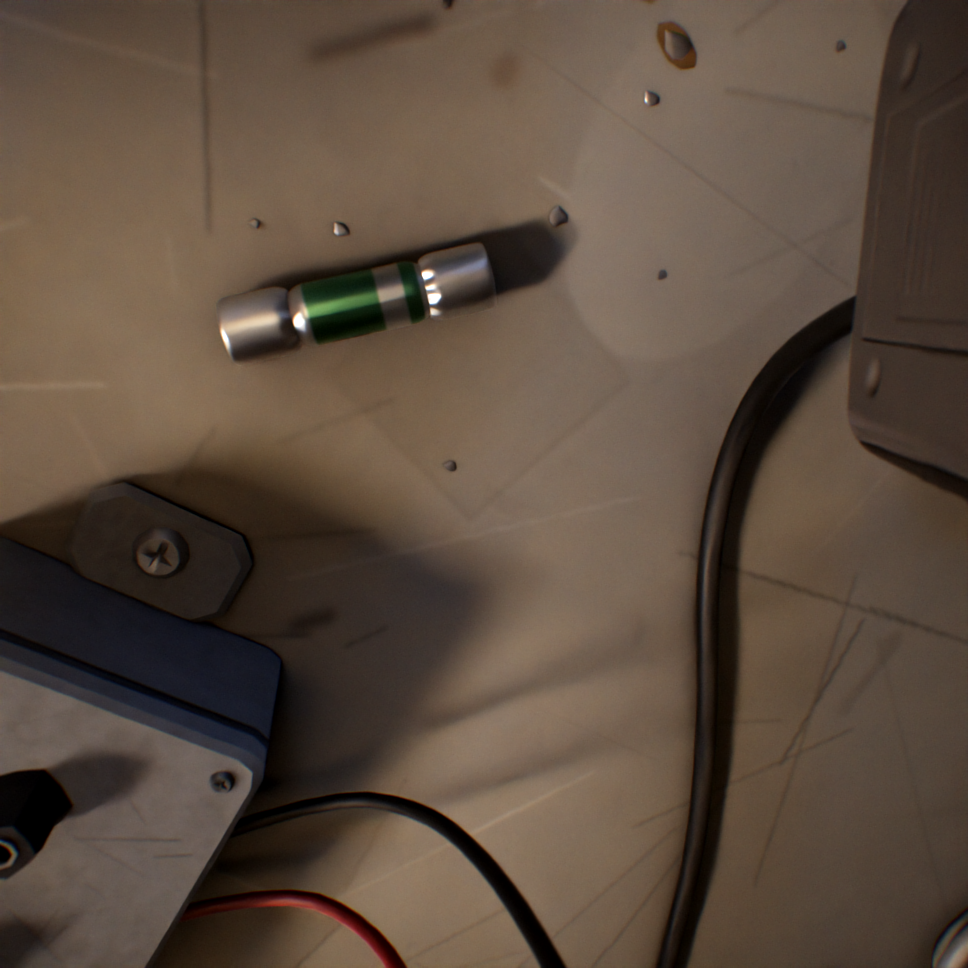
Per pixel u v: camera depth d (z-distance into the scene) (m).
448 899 0.218
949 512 0.205
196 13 0.145
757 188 0.171
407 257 0.164
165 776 0.147
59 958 0.155
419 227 0.163
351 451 0.175
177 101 0.149
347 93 0.153
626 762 0.213
